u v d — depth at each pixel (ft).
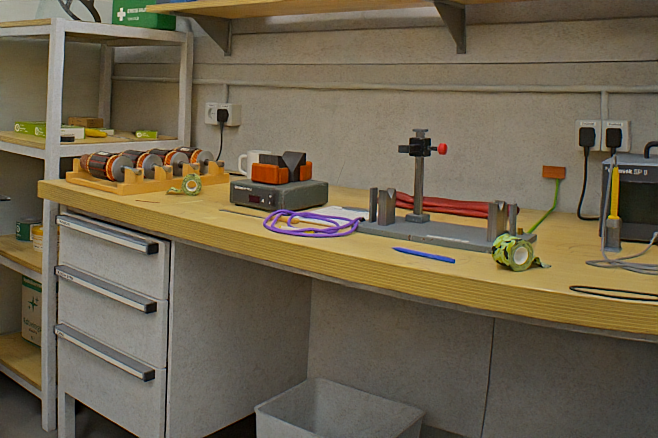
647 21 4.830
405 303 5.840
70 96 9.102
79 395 5.877
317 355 6.440
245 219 4.965
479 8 5.961
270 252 4.356
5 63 8.410
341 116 6.855
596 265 3.414
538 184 5.345
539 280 3.248
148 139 7.859
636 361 4.307
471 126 5.846
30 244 7.664
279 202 5.188
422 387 5.591
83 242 6.013
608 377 4.443
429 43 6.231
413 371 5.680
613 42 5.018
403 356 5.775
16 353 7.375
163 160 6.619
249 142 7.701
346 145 6.775
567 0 5.381
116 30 7.440
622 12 5.033
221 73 8.119
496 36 5.762
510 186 5.521
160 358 5.157
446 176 5.965
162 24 8.032
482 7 5.941
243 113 7.809
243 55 7.896
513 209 3.944
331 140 6.911
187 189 5.951
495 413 5.062
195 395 5.341
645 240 3.820
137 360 5.349
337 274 3.972
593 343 4.590
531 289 3.128
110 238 5.563
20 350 7.475
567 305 2.981
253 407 5.871
